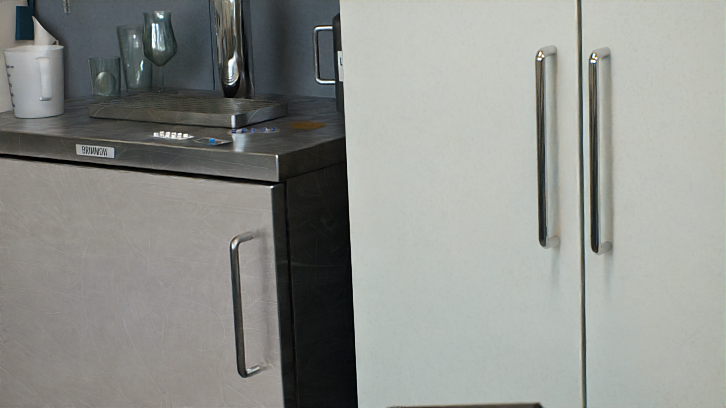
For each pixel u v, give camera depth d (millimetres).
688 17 2264
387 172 2630
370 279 2696
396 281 2664
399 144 2604
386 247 2662
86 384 3132
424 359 2663
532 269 2502
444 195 2572
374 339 2717
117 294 3029
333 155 2878
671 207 2340
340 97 3127
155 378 3014
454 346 2621
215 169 2831
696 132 2293
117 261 3011
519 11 2423
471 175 2534
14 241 3171
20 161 3114
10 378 3264
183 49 3635
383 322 2698
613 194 2392
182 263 2912
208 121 3059
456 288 2595
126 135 3010
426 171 2583
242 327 2797
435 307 2628
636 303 2406
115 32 3750
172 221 2905
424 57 2541
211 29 3581
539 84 2374
